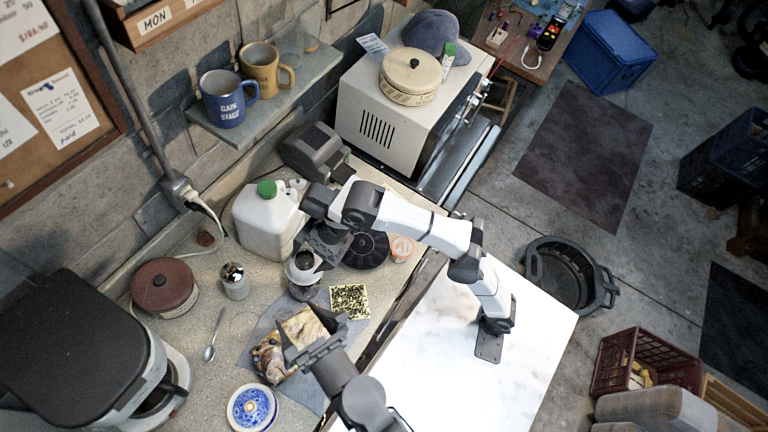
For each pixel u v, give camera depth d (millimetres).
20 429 960
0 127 561
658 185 2817
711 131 3218
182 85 839
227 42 885
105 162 774
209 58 864
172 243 1091
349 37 1394
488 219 2434
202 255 1113
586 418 1945
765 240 2431
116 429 886
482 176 2595
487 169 2631
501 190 2563
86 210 797
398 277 1176
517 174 2648
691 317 2325
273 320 1056
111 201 843
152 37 651
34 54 549
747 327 2350
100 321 683
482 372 1039
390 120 1262
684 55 3716
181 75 821
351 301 1104
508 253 2337
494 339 1078
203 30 807
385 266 1186
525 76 2005
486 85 1445
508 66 2014
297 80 979
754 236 2456
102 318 686
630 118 3128
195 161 1025
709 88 3515
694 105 3355
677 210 2727
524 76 2007
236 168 1172
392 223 746
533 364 1072
